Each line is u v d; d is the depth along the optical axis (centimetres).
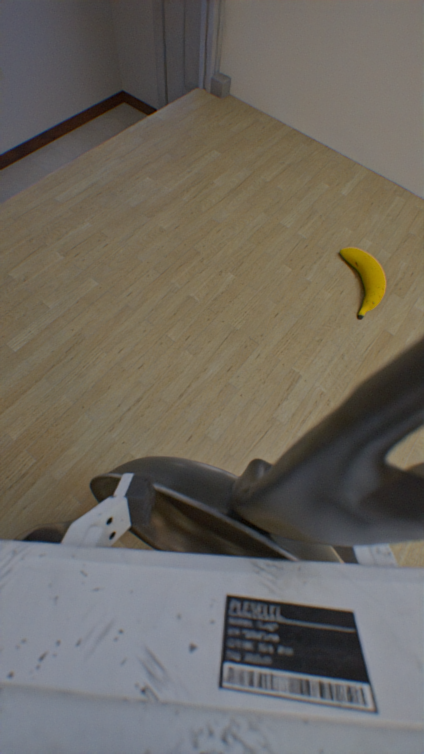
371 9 56.2
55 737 6.8
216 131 76.2
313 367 52.9
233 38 73.3
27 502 41.5
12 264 56.1
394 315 58.6
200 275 58.5
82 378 48.8
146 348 51.7
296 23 64.2
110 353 50.9
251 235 63.6
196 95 81.7
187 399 48.9
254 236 63.5
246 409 49.0
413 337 57.0
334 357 54.0
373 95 64.9
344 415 5.1
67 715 7.1
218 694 7.3
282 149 75.6
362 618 8.7
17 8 132.9
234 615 8.7
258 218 65.6
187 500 15.1
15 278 55.0
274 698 7.2
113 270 57.4
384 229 67.5
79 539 11.8
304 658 7.8
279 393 50.5
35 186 64.1
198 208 65.4
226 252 61.2
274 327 55.4
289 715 7.0
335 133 74.3
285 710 7.0
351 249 60.6
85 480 43.1
